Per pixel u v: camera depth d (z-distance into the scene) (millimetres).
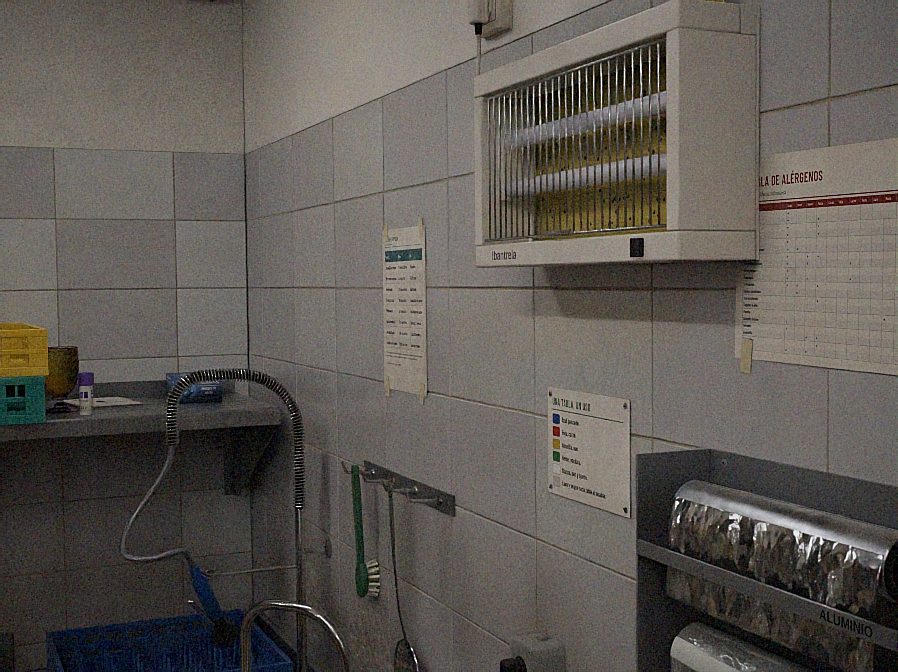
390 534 2239
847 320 1104
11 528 2975
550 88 1530
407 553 2161
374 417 2301
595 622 1547
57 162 2982
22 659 2998
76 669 2961
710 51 1184
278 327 2918
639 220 1387
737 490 1178
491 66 1781
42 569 3008
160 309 3100
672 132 1182
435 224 1996
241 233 3178
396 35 2135
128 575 3095
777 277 1194
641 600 1269
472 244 1862
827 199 1124
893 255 1049
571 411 1583
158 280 3095
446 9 1929
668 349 1375
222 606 3199
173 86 3090
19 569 2986
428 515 2062
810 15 1139
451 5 1910
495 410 1805
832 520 1039
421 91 2035
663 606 1280
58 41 2972
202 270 3140
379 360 2265
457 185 1909
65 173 2991
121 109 3040
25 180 2954
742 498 1152
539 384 1671
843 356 1110
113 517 3074
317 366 2632
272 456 3005
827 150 1122
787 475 1180
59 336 3003
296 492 2545
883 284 1061
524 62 1468
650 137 1224
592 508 1546
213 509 3178
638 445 1440
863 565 979
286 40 2781
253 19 3051
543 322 1655
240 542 3212
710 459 1296
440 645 2030
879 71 1059
